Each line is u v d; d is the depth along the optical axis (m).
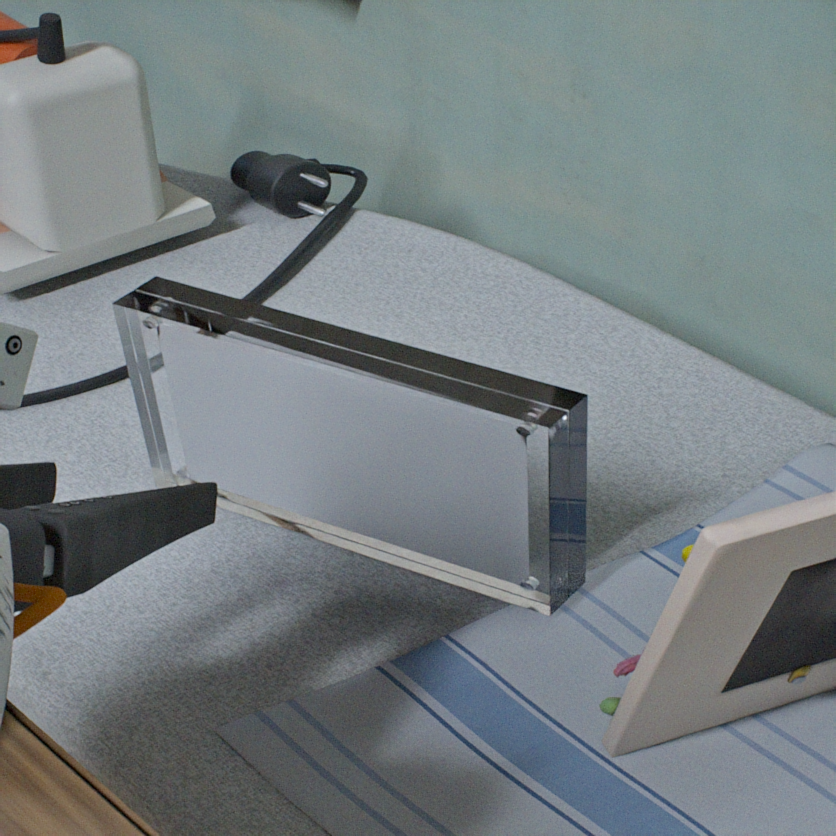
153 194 0.924
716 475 0.807
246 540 0.775
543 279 0.938
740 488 0.800
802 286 0.937
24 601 0.459
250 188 0.980
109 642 0.726
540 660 0.714
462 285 0.934
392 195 1.170
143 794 0.667
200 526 0.587
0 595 0.405
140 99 0.883
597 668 0.711
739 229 0.949
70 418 0.846
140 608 0.741
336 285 0.936
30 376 0.873
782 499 0.792
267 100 1.219
